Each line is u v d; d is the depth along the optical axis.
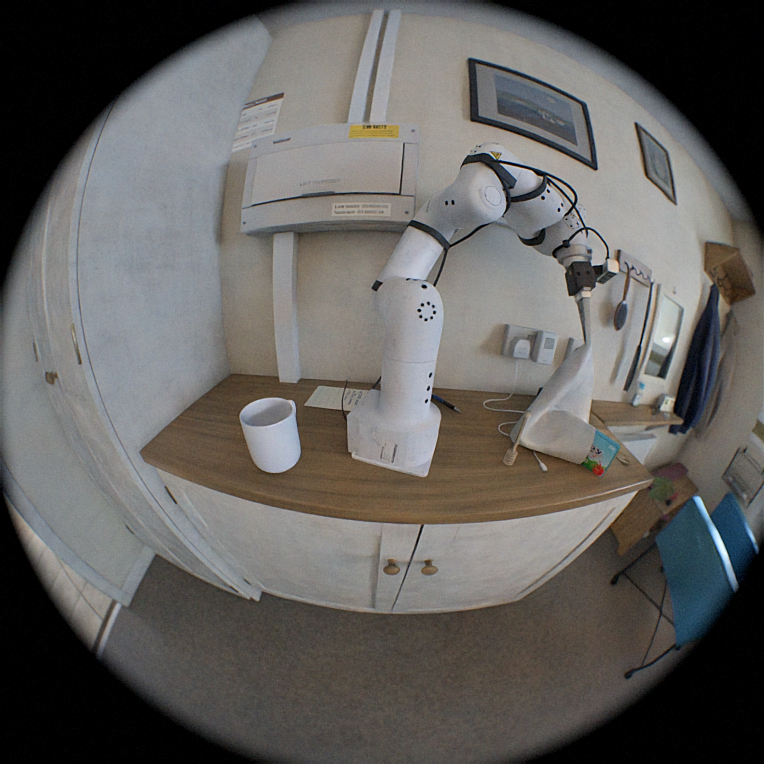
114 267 0.191
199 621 0.459
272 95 0.264
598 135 0.256
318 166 0.341
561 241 0.329
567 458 0.389
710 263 0.293
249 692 0.248
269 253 0.516
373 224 0.434
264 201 0.371
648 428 0.722
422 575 0.441
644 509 0.721
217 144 0.288
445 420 0.522
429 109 0.323
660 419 0.555
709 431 0.558
